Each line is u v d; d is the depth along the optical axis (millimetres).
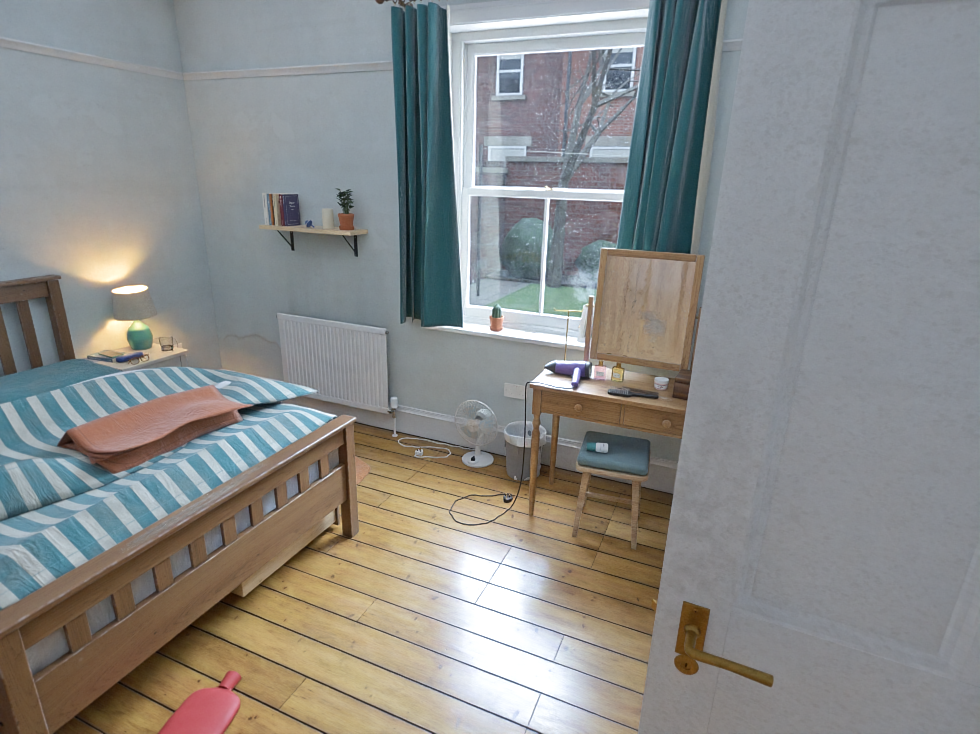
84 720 1840
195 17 3658
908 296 697
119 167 3535
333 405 4101
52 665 1552
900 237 684
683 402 2565
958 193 650
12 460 2131
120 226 3595
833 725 876
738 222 740
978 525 732
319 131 3527
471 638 2198
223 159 3895
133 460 2170
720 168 2700
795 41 663
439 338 3602
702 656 874
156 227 3817
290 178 3716
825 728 883
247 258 4063
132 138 3582
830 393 764
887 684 823
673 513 894
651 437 3219
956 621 771
